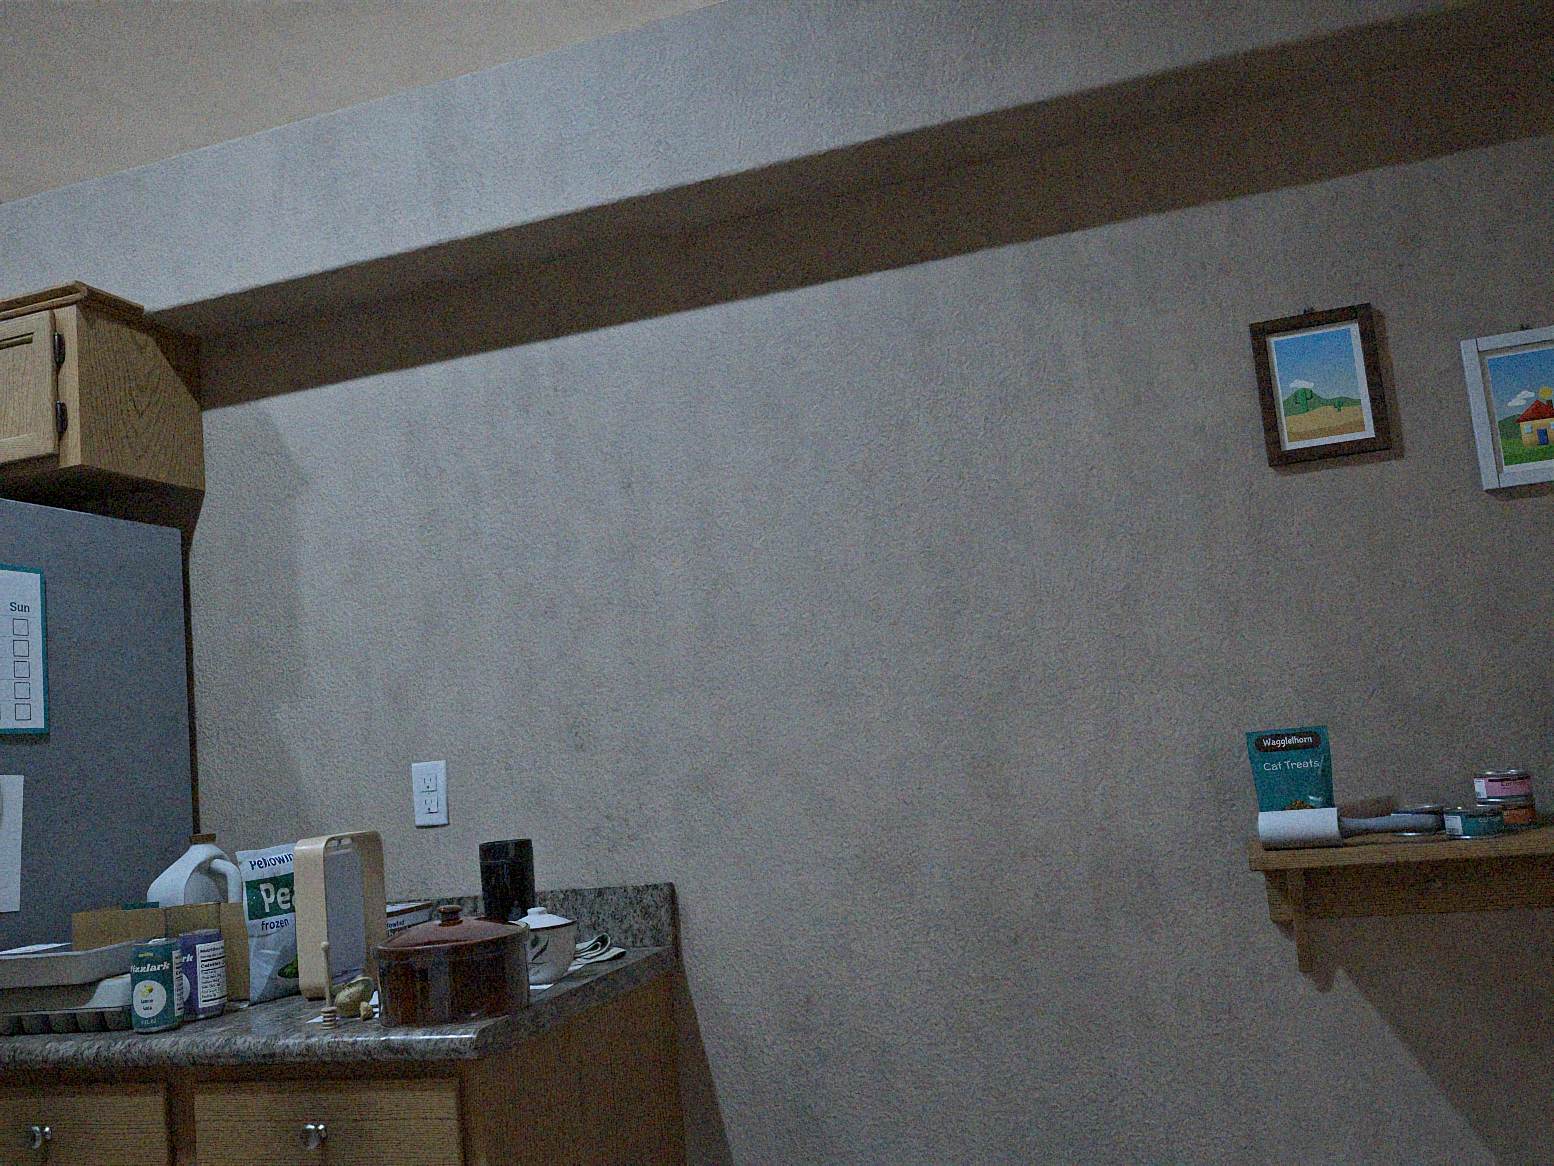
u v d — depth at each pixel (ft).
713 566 7.431
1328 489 6.450
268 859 6.761
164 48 13.233
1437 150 6.422
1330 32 6.115
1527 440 6.174
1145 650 6.658
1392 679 6.291
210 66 13.835
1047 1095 6.628
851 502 7.208
